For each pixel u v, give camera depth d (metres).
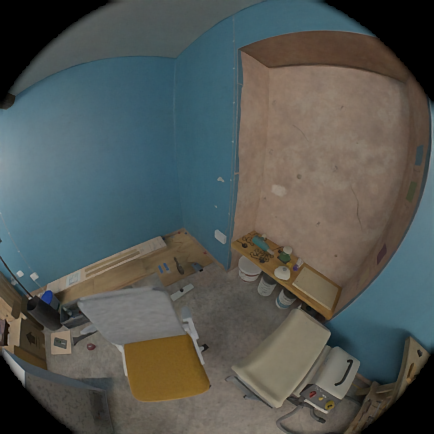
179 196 2.017
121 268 1.500
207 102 0.901
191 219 1.949
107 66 0.492
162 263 1.745
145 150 1.402
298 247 1.181
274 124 0.921
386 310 0.292
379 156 0.389
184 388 0.400
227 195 1.168
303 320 0.688
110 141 1.079
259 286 1.400
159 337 0.615
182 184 1.810
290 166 0.986
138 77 0.817
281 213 1.227
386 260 0.342
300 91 0.599
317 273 1.032
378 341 0.281
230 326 1.118
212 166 1.186
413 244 0.181
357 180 0.590
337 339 0.596
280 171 1.079
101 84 0.612
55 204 0.890
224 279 1.590
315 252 1.041
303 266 1.117
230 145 0.930
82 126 0.764
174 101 1.255
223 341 0.994
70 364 0.390
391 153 0.302
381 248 0.448
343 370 0.295
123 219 1.611
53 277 1.044
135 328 0.505
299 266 1.077
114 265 1.520
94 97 0.662
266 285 1.283
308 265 1.121
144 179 1.573
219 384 0.654
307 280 0.962
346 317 0.543
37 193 0.654
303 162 0.882
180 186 1.885
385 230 0.461
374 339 0.316
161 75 0.947
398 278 0.253
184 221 2.203
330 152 0.679
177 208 2.093
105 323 0.432
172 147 1.595
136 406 0.352
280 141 0.957
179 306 1.281
